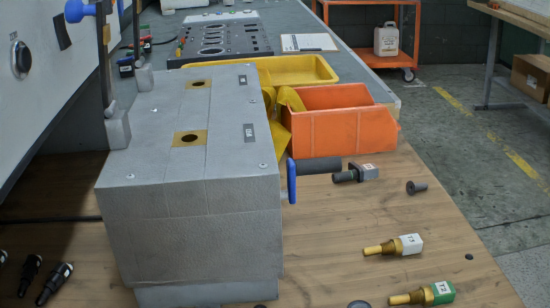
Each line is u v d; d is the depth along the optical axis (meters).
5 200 0.577
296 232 0.509
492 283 0.410
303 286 0.431
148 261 0.370
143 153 0.379
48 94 0.370
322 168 0.424
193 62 1.014
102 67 0.353
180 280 0.384
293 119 0.626
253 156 0.367
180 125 0.428
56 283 0.414
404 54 3.635
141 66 0.514
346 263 0.458
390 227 0.508
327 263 0.460
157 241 0.360
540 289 1.478
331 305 0.406
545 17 2.198
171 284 0.385
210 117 0.442
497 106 3.047
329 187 0.590
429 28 3.869
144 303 0.400
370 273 0.442
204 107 0.466
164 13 1.824
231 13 1.419
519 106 3.070
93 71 0.510
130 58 1.038
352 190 0.582
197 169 0.351
